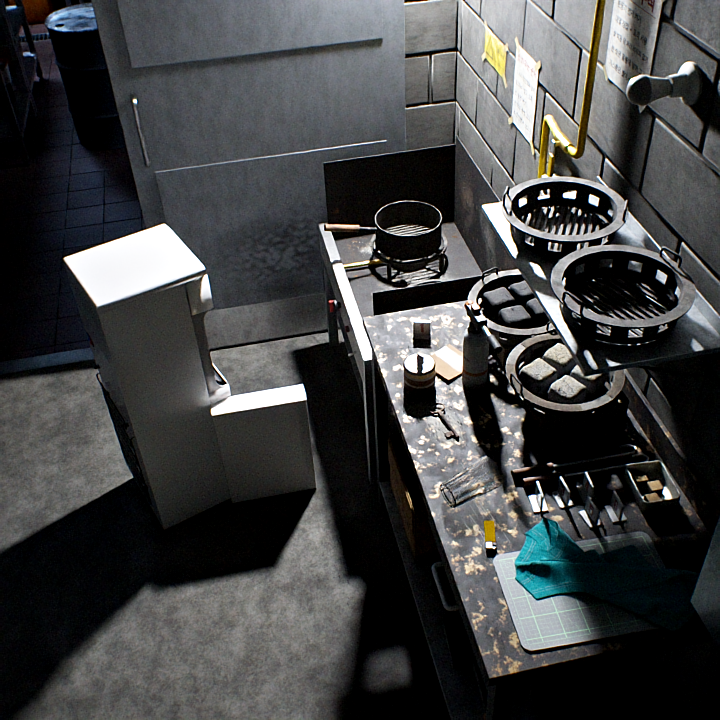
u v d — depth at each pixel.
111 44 2.940
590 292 1.914
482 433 2.237
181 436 2.894
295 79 3.152
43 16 7.077
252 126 3.232
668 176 1.904
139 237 2.717
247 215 3.461
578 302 1.906
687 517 2.008
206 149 3.251
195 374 2.781
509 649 1.774
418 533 2.692
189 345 2.703
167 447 2.887
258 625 2.802
